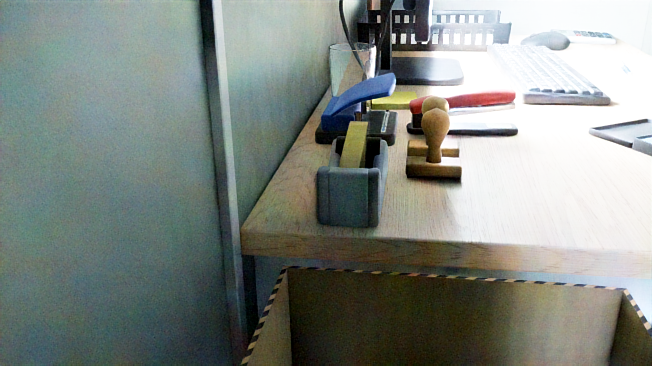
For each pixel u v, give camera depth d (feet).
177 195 1.452
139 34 1.222
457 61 4.011
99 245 1.101
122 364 1.209
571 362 1.626
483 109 2.676
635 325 1.436
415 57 4.166
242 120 1.964
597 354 1.604
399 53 4.548
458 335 1.647
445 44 4.545
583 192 2.085
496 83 3.597
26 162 0.885
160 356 1.392
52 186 0.951
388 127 2.645
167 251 1.407
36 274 0.920
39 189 0.918
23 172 0.879
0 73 0.822
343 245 1.835
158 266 1.361
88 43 1.037
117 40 1.135
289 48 2.619
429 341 1.669
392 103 3.093
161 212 1.365
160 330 1.386
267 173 2.323
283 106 2.550
